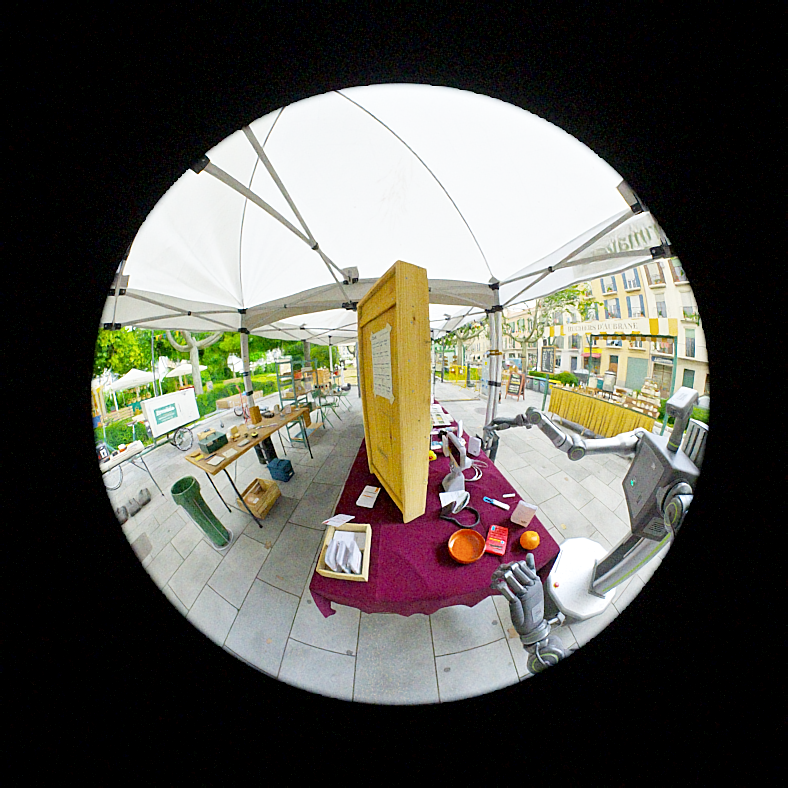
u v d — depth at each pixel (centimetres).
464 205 53.7
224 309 95.3
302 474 164.3
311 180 31.5
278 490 123.3
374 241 88.6
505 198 35.3
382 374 49.3
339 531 42.1
